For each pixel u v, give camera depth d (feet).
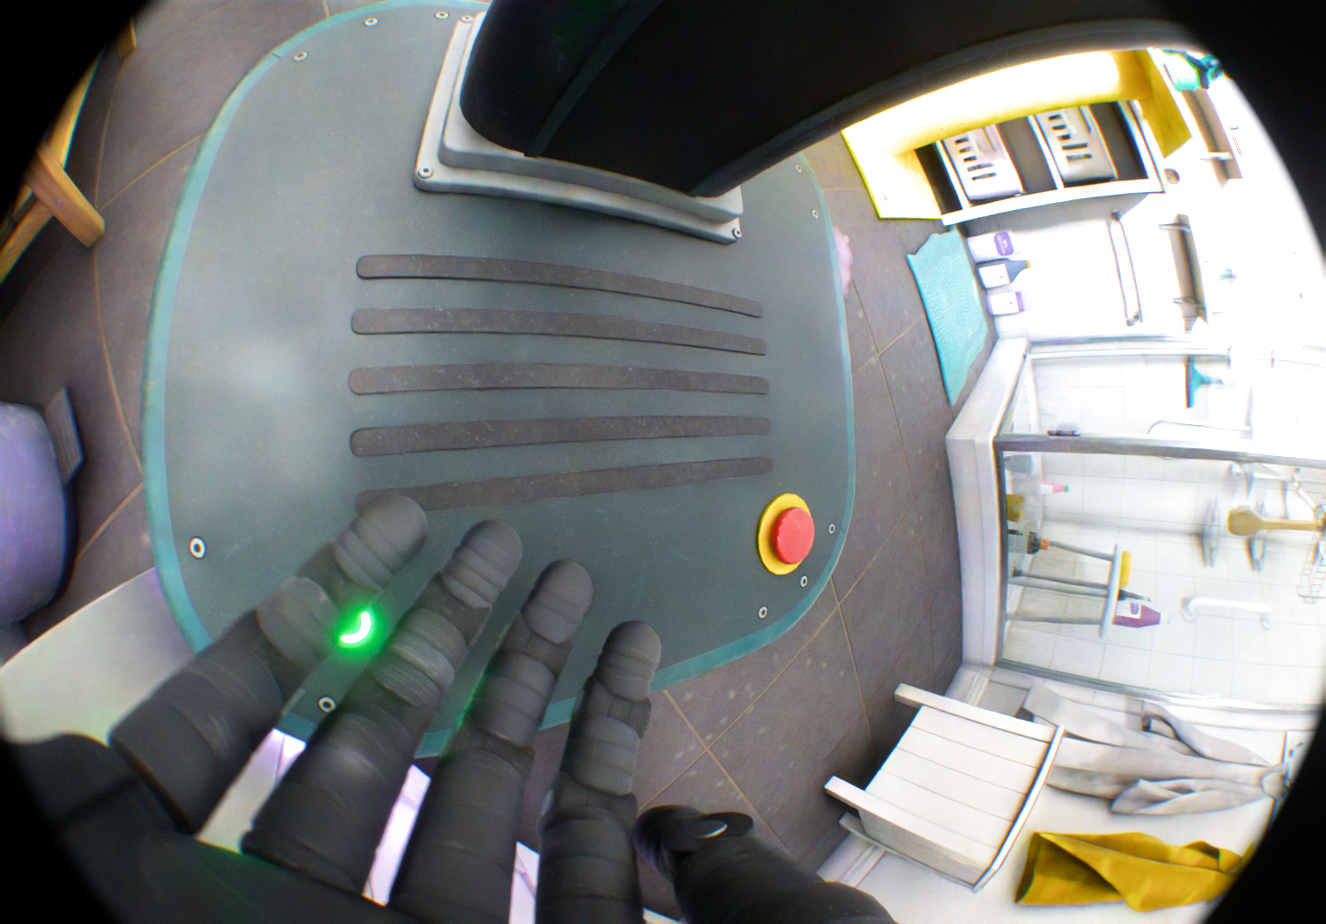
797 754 2.256
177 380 0.284
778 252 0.781
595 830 0.191
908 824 1.919
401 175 0.411
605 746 0.254
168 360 0.272
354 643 0.420
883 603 2.636
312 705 0.388
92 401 0.481
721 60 0.291
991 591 3.360
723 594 0.736
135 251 0.495
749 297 0.739
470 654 0.508
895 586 2.720
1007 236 3.438
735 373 0.726
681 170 0.512
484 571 0.273
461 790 0.176
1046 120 1.810
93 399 0.483
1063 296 3.387
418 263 0.441
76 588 0.425
